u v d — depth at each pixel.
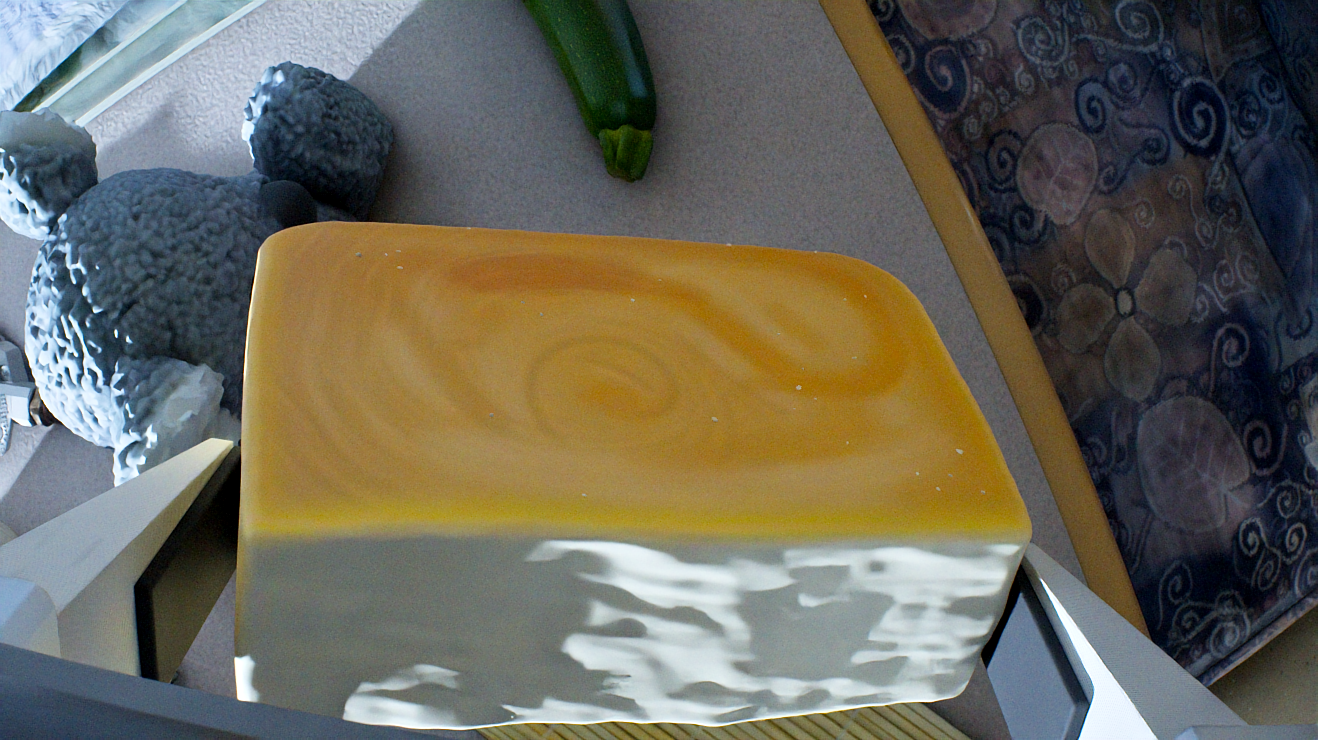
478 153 0.511
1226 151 0.671
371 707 0.118
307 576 0.108
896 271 0.469
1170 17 0.680
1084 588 0.117
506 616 0.114
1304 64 0.623
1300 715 0.999
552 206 0.503
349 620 0.112
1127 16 0.688
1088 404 0.692
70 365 0.346
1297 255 0.654
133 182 0.359
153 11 0.542
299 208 0.387
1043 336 0.703
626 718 0.123
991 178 0.713
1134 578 0.674
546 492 0.114
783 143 0.483
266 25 0.539
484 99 0.513
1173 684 0.095
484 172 0.510
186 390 0.338
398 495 0.111
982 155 0.712
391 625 0.113
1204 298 0.676
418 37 0.521
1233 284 0.669
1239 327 0.666
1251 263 0.665
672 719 0.123
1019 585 0.122
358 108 0.486
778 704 0.124
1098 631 0.106
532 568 0.112
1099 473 0.686
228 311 0.363
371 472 0.113
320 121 0.465
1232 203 0.670
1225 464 0.662
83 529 0.108
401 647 0.115
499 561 0.111
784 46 0.485
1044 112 0.703
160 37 0.545
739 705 0.123
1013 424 0.454
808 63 0.483
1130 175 0.690
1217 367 0.670
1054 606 0.114
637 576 0.113
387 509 0.109
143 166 0.548
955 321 0.462
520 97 0.509
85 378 0.347
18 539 0.104
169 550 0.115
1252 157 0.665
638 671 0.119
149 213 0.351
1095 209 0.697
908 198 0.470
